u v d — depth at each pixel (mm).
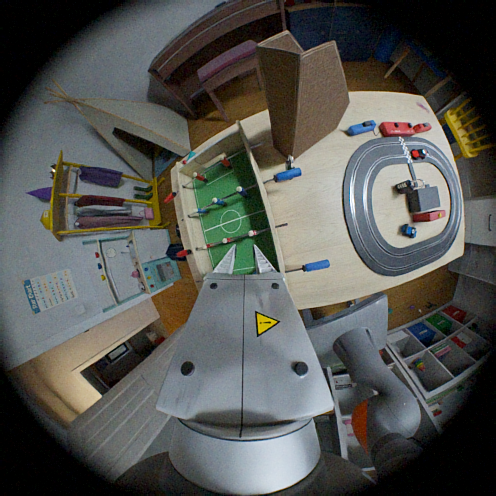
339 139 231
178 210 518
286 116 152
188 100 731
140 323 1631
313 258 345
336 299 331
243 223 379
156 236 1155
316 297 358
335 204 290
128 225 948
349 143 221
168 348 997
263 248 370
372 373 142
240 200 369
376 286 263
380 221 234
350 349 278
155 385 490
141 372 581
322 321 415
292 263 373
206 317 53
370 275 271
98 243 615
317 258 340
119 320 1263
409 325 420
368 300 326
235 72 344
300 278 371
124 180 958
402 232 195
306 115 137
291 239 362
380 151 175
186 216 370
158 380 548
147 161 1212
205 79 356
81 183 461
